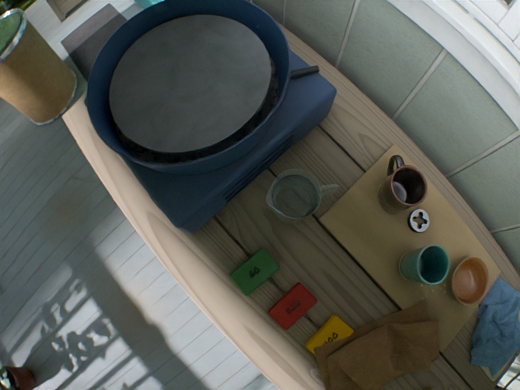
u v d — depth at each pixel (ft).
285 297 2.030
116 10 5.939
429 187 2.243
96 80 1.715
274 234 2.208
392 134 2.380
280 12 2.588
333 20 2.154
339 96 2.451
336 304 2.096
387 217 2.193
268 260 2.085
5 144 5.217
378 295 2.106
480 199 2.164
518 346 1.938
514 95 1.269
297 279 2.138
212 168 1.785
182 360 4.373
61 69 4.837
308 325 2.065
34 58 3.955
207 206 1.881
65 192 4.974
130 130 1.682
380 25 1.824
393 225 2.179
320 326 2.062
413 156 2.339
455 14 1.214
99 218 4.872
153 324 4.498
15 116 5.366
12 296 4.507
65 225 4.839
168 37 1.831
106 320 4.489
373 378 1.714
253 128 1.896
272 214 2.240
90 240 4.786
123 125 1.690
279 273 2.148
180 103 1.716
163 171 1.755
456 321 2.005
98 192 4.973
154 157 1.859
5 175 5.057
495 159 1.761
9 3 6.182
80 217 4.874
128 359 4.349
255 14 1.808
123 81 1.759
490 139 1.695
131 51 1.813
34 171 5.067
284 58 1.755
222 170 1.866
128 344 4.409
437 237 2.156
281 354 2.018
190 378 4.304
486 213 2.194
